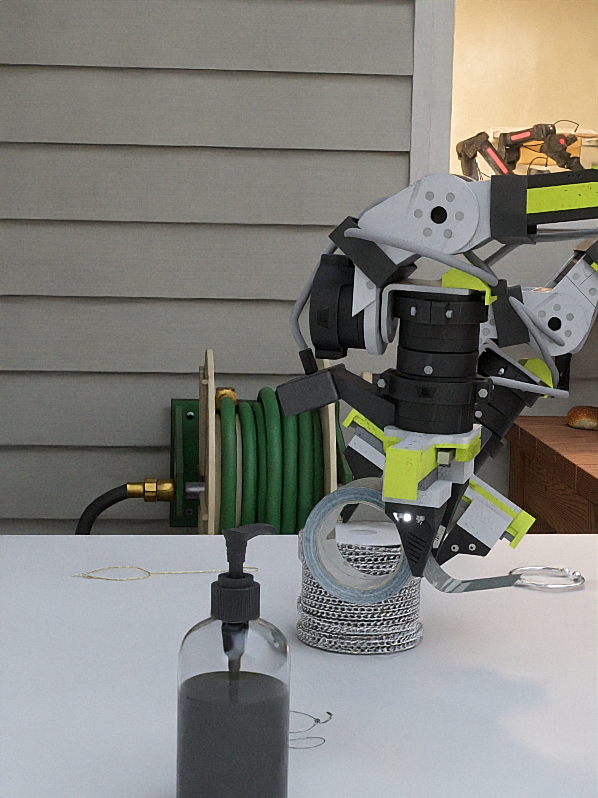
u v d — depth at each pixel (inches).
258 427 88.51
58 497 100.33
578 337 55.63
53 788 41.70
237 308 100.02
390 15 98.48
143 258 99.00
